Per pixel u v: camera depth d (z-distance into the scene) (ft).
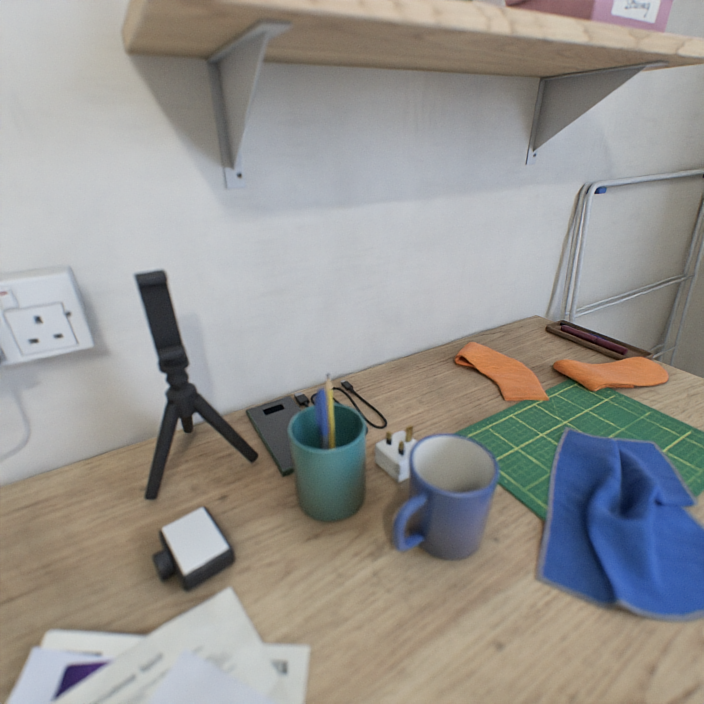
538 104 2.219
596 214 2.909
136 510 1.468
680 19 2.519
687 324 4.145
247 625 1.106
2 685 1.002
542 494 1.475
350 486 1.342
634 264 3.473
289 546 1.323
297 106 1.618
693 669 0.996
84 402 1.673
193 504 1.485
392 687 0.978
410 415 1.923
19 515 1.461
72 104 1.284
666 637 1.060
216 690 0.973
